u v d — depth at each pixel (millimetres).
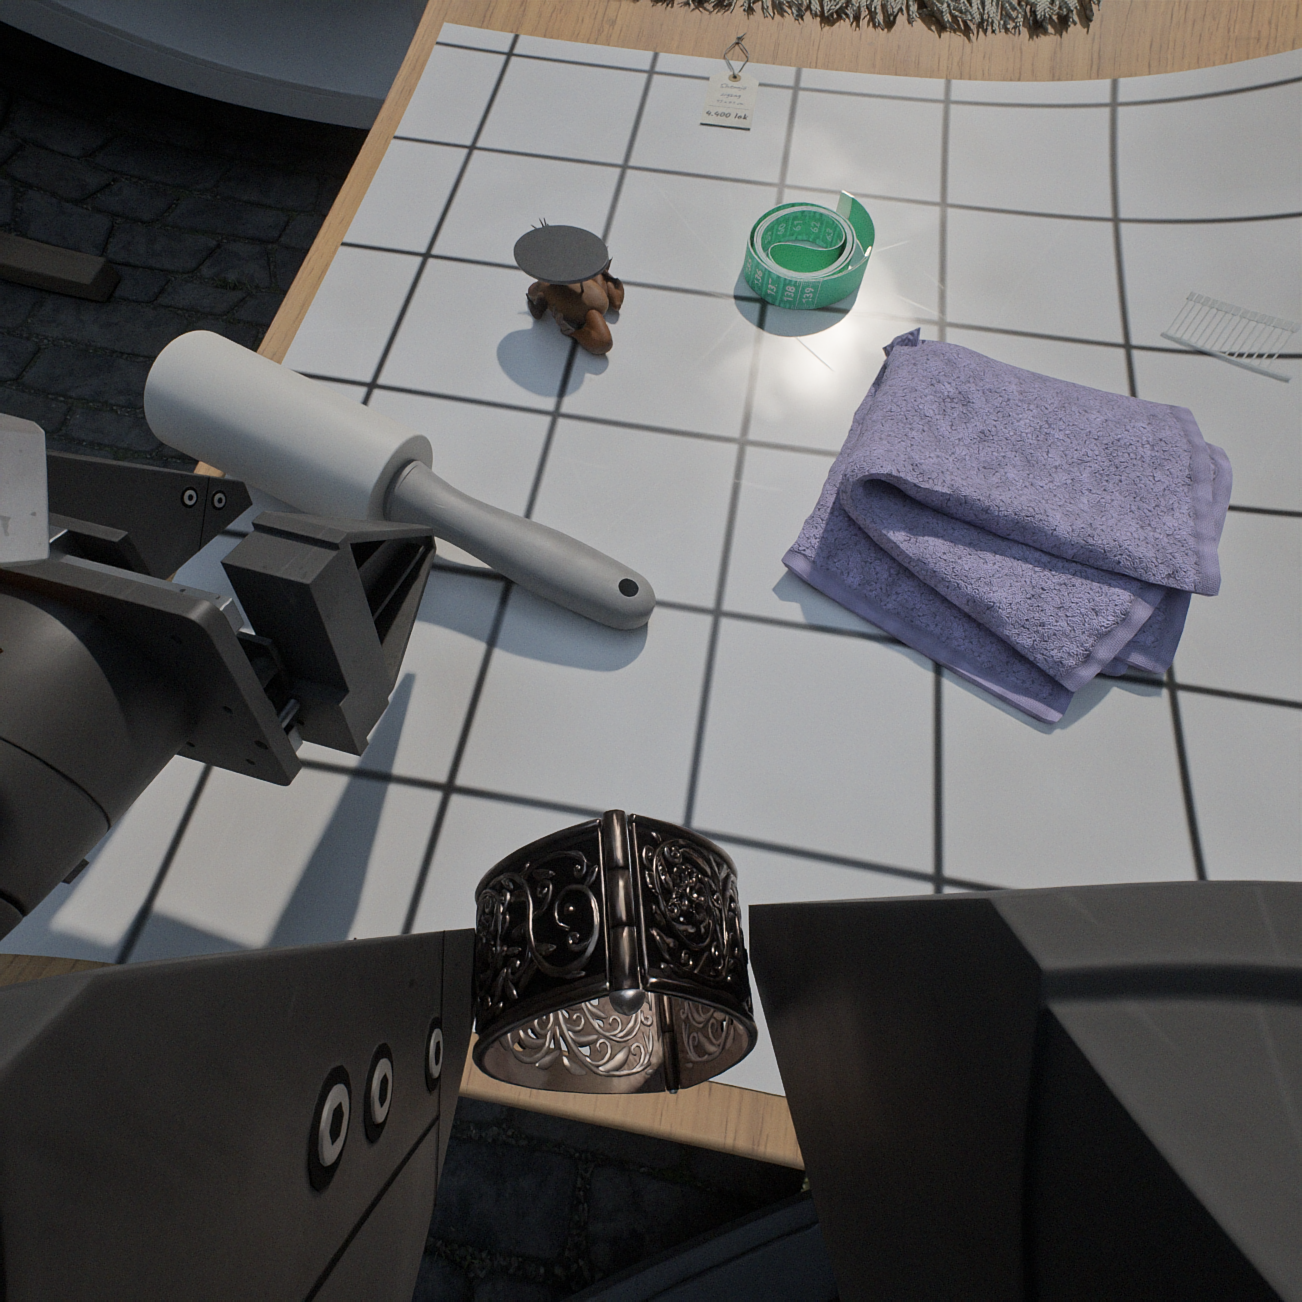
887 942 54
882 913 55
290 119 1645
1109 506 305
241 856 275
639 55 490
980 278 406
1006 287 403
